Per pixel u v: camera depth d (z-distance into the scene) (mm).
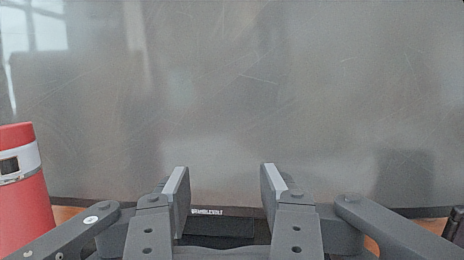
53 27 336
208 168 325
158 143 334
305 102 280
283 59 276
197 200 339
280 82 282
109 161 359
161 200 99
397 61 248
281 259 54
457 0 214
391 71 251
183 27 295
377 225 69
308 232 63
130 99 330
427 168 261
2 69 373
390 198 278
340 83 267
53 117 367
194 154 325
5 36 359
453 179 255
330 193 295
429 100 247
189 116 316
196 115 314
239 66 289
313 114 281
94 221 86
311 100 278
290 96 283
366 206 80
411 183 269
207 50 294
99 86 337
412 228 64
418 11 231
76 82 345
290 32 269
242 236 364
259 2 269
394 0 236
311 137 287
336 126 278
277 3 265
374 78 257
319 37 263
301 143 291
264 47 278
